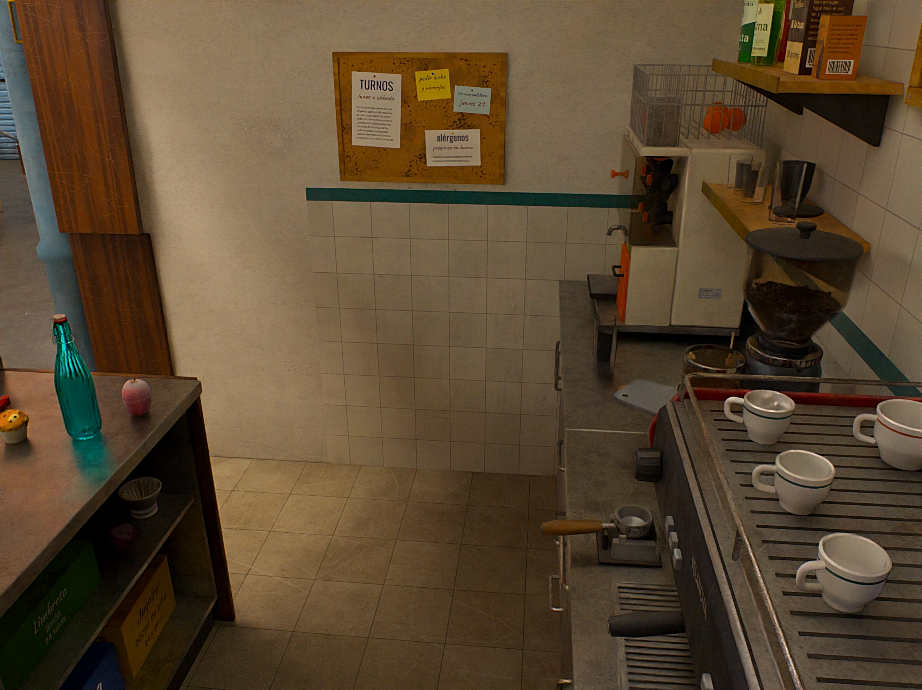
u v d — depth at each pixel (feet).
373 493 10.444
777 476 2.726
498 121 8.924
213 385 10.807
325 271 9.926
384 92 8.918
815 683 2.045
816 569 2.256
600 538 4.903
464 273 9.747
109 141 9.275
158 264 10.138
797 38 5.299
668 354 7.581
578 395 6.772
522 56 8.647
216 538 7.780
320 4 8.636
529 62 8.665
